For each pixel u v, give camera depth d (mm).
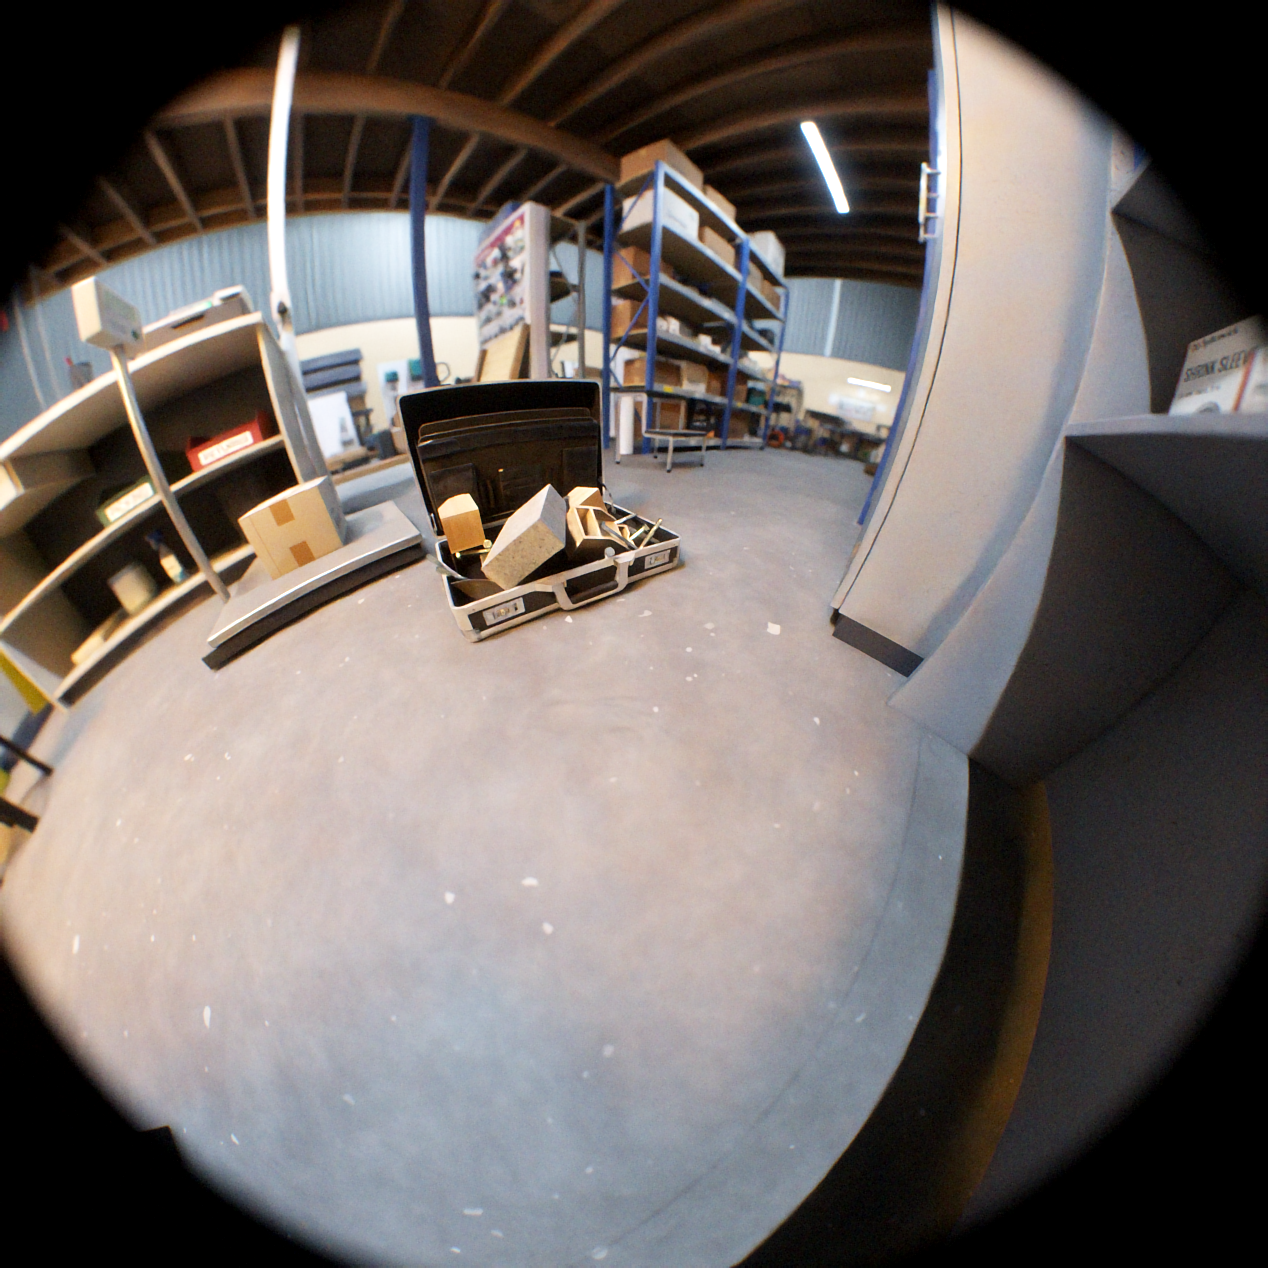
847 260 1518
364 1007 79
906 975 103
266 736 250
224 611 351
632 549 546
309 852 168
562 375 6633
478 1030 95
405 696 341
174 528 443
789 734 322
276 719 274
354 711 312
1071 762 131
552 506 458
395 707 326
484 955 146
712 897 194
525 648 424
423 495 516
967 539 247
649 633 458
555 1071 77
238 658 349
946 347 152
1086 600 107
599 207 1382
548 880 203
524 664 399
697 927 175
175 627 396
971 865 160
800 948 150
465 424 471
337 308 2297
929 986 85
